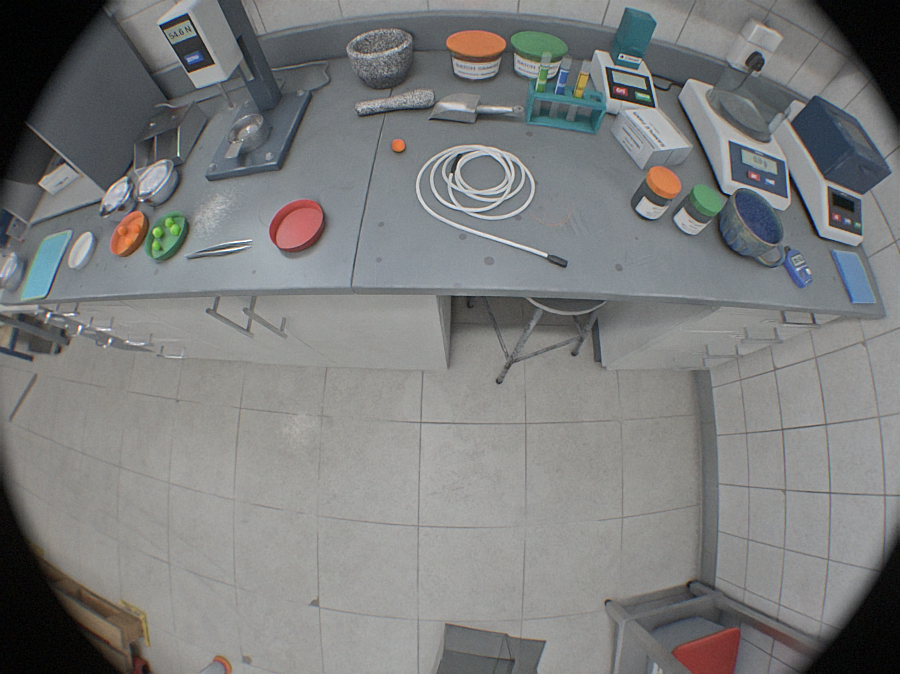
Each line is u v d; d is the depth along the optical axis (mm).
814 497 608
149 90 531
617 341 1098
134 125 521
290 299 595
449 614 1026
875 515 401
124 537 1025
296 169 511
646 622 835
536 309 800
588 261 457
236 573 1035
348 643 970
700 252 468
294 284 443
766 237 436
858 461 490
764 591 681
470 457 1219
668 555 1078
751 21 421
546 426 1254
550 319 1387
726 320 653
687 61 569
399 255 456
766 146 471
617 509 1149
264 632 957
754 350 922
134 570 977
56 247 476
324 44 590
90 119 395
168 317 695
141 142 506
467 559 1098
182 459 1173
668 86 614
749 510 862
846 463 526
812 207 487
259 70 458
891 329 433
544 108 562
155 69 549
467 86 581
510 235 467
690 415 1260
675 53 558
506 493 1177
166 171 481
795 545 626
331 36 573
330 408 1268
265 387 1287
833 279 465
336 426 1247
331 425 1247
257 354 1062
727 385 1083
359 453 1217
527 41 534
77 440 1152
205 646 898
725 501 997
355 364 1153
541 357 1338
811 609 486
